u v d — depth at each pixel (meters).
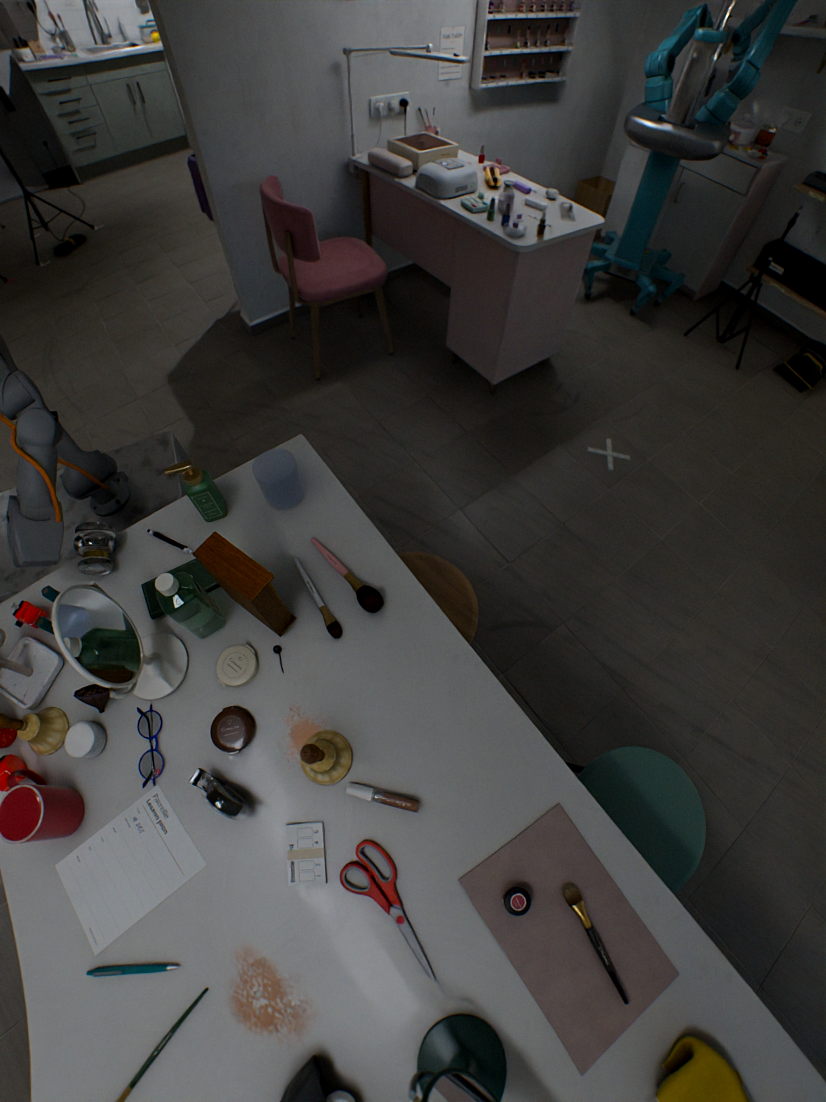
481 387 2.176
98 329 2.449
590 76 2.283
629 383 2.223
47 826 0.531
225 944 0.533
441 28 1.688
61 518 0.713
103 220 3.269
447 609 1.115
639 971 0.516
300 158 1.821
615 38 2.173
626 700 1.437
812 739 1.347
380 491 1.852
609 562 1.700
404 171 1.737
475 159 1.918
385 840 0.613
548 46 1.960
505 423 2.056
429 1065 0.461
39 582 0.806
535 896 0.571
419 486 1.867
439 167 1.611
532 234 1.514
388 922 0.557
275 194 1.677
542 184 2.751
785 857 1.168
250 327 2.318
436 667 0.745
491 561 1.697
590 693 1.450
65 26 3.273
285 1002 0.500
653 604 1.612
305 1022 0.489
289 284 1.879
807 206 2.092
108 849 0.585
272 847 0.603
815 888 1.120
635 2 2.076
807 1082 0.462
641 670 1.490
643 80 2.376
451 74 1.875
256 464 0.957
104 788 0.630
